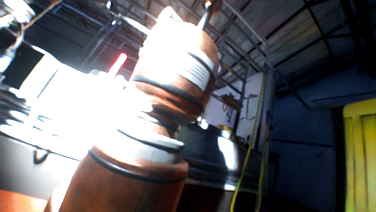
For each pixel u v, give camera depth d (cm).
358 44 147.1
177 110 34.9
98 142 26.9
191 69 33.3
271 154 163.4
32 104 47.1
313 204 168.6
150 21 214.3
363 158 57.4
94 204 20.3
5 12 30.0
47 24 162.3
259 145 143.6
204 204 82.9
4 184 37.0
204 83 36.4
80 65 127.7
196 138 95.0
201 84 35.5
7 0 29.8
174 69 31.4
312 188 179.5
